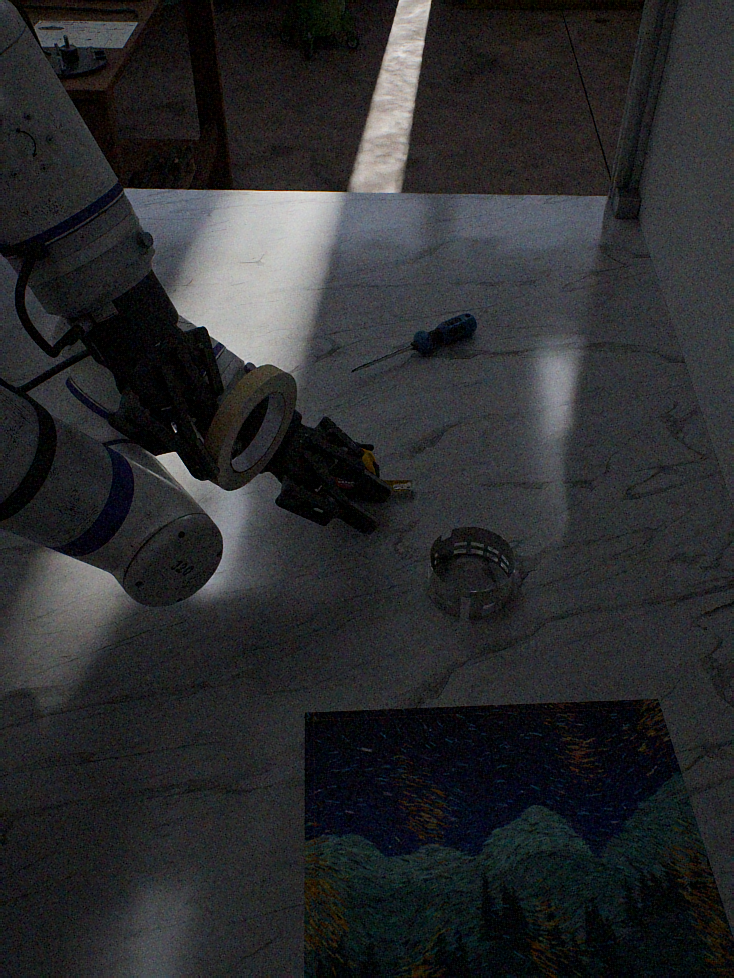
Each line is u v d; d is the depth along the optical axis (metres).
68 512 0.743
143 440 0.739
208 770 0.870
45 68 0.636
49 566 1.049
